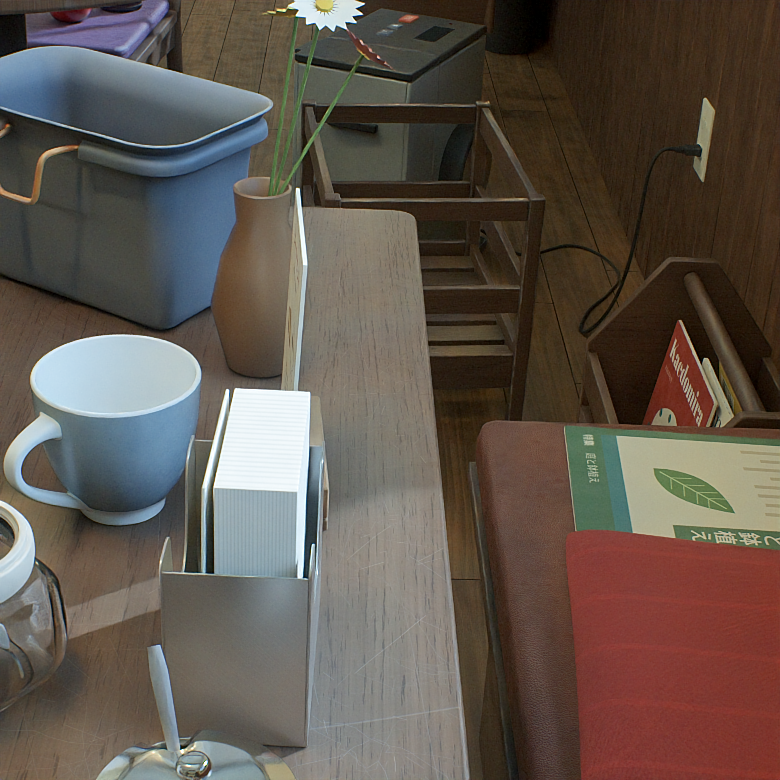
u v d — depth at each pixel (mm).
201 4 4376
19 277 1024
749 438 1418
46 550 757
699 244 2371
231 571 608
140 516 780
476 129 2347
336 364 950
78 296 999
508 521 1287
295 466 605
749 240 2087
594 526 1273
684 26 2516
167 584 598
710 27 2338
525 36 4053
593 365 1849
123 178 921
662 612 1098
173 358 792
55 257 995
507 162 2147
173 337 972
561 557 1241
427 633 714
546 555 1242
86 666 680
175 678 622
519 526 1278
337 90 2452
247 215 881
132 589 732
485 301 2055
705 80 2363
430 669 690
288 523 596
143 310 970
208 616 606
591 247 2911
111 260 967
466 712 1701
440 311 2053
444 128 2588
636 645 1065
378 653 699
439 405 2328
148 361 801
